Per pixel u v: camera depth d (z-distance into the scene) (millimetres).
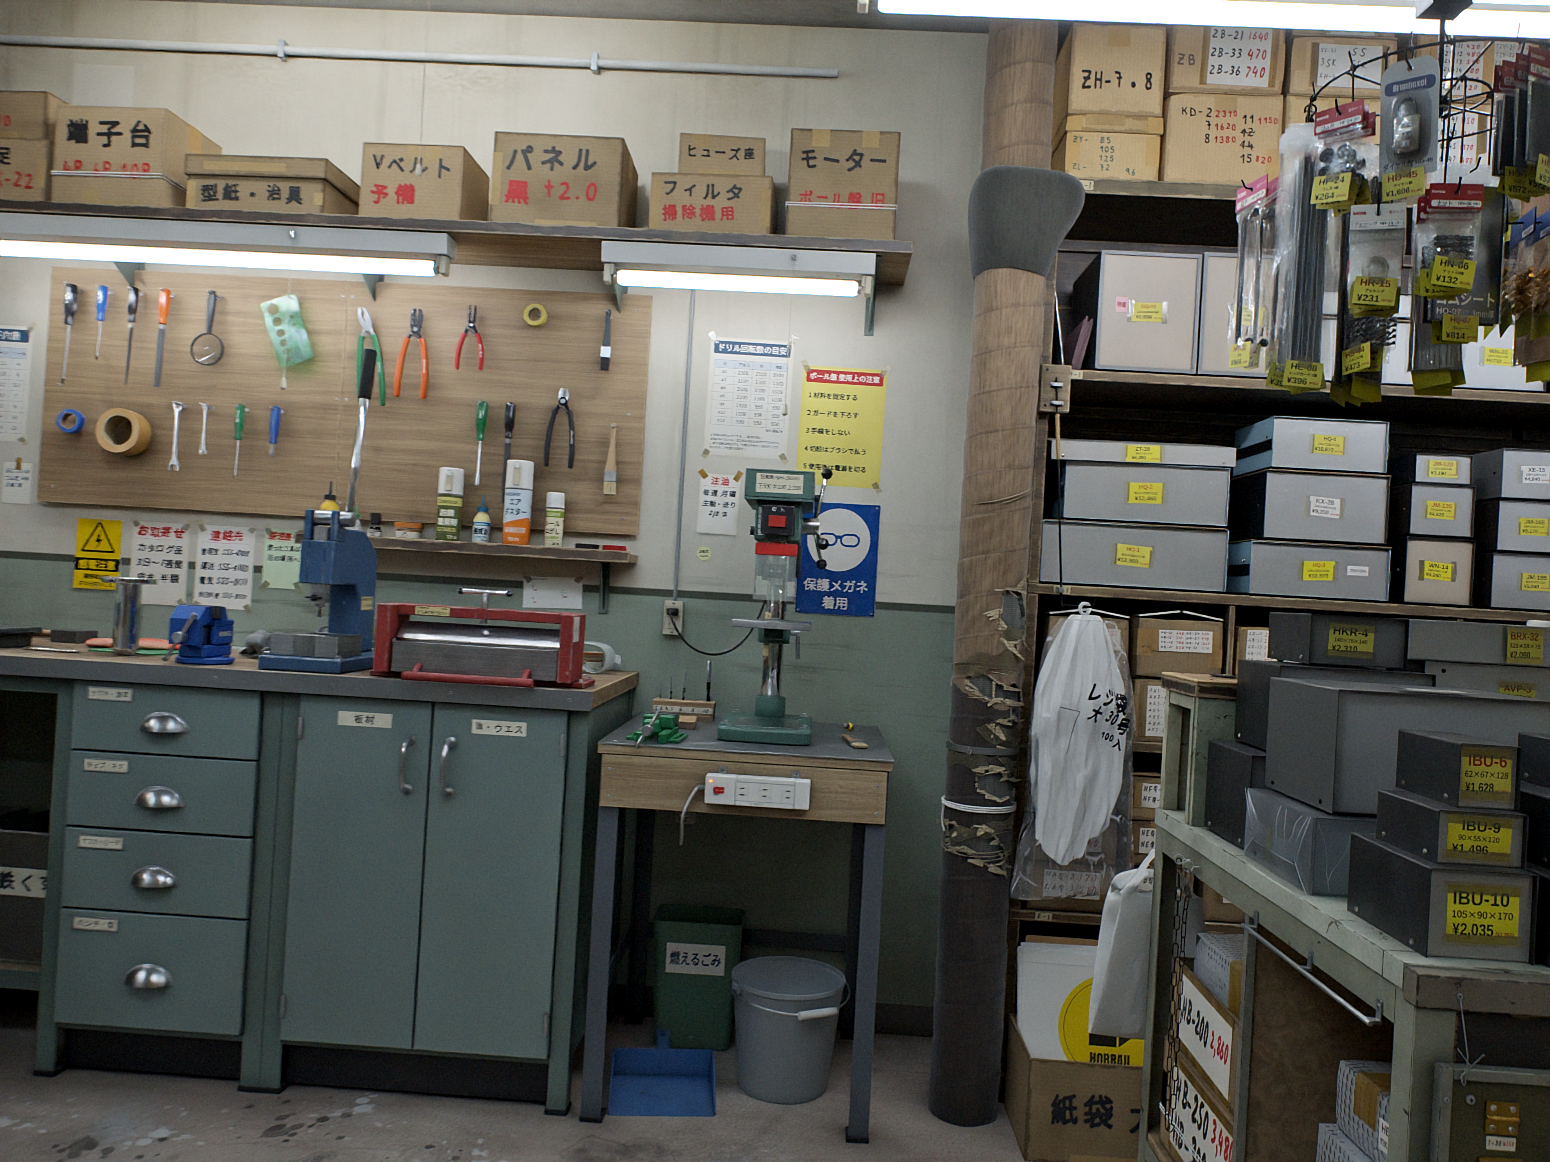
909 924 2771
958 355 2780
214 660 2306
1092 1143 2168
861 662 2782
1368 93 2419
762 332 2798
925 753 2774
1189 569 2434
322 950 2254
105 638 2608
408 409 2806
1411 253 2702
